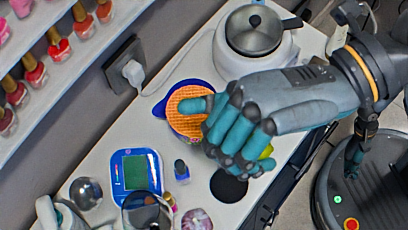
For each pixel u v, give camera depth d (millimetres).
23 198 778
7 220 761
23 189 764
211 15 1076
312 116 412
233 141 408
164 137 948
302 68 435
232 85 423
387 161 1654
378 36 457
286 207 1751
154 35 898
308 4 1629
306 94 417
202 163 953
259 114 403
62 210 739
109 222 874
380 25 2074
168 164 935
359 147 1288
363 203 1591
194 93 855
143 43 878
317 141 1454
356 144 1386
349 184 1598
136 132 936
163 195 833
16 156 693
